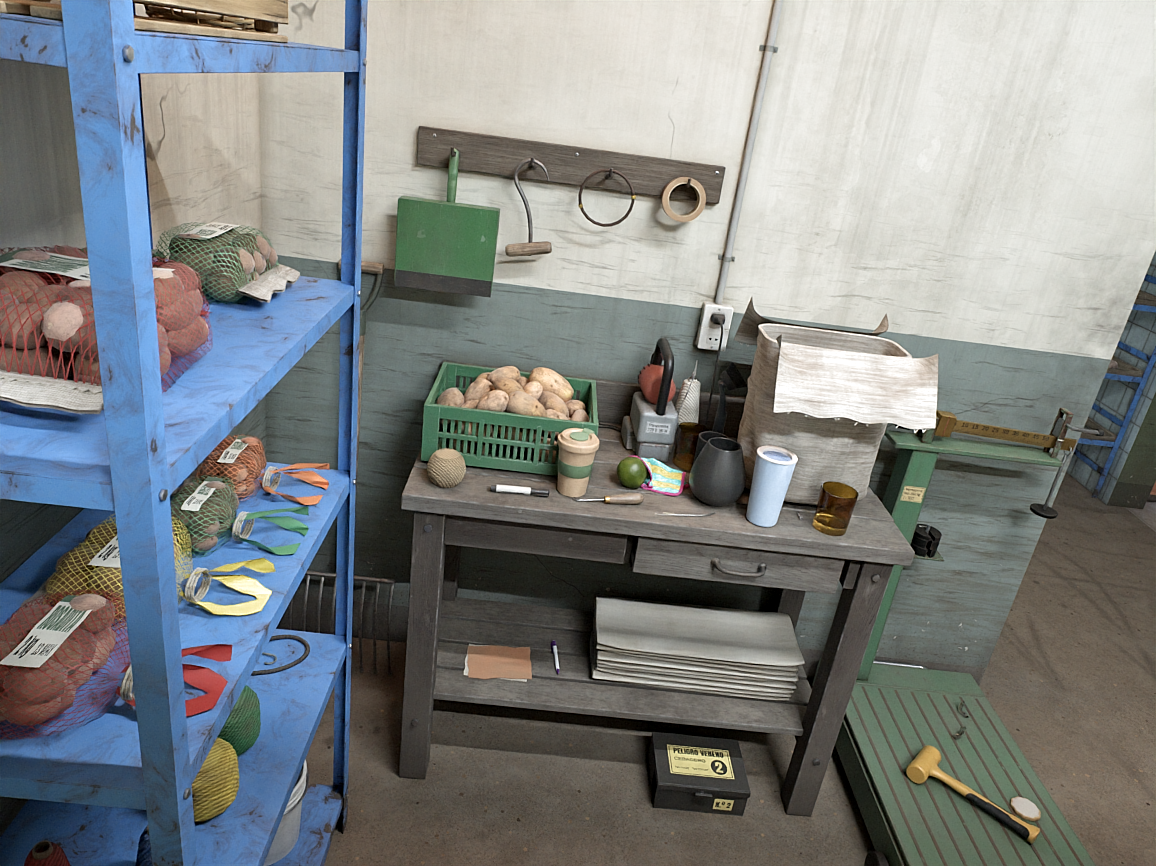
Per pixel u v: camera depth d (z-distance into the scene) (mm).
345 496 1588
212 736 1005
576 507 1845
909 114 2019
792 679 2206
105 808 1332
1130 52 1964
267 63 927
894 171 2072
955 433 2356
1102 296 2198
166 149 1573
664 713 2141
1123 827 2319
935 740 2305
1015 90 1997
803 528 1890
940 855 1945
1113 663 3046
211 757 1325
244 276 1263
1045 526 4040
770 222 2123
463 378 2263
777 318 2224
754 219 2120
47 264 944
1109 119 2023
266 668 1669
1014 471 2404
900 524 2297
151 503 760
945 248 2148
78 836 1281
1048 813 2108
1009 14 1932
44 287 906
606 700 2157
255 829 1332
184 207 1677
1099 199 2099
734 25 1943
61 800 912
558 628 2416
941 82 1991
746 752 2399
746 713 2180
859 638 1979
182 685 882
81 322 845
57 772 912
